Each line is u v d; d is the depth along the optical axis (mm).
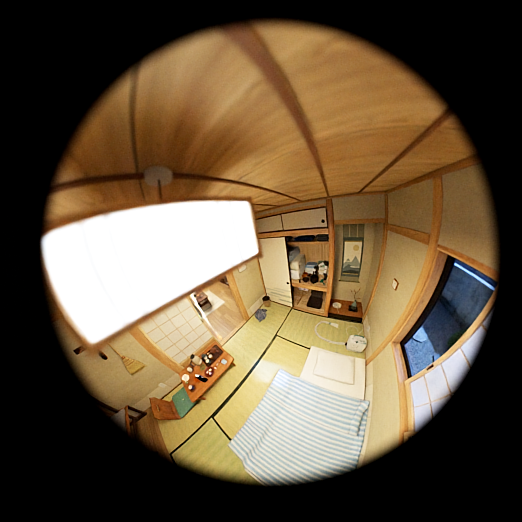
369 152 254
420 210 383
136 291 96
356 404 386
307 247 2733
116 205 63
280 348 1540
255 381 1007
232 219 267
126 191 180
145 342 636
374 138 172
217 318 2434
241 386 928
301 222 1727
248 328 2086
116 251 71
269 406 645
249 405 667
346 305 2016
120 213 71
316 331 1692
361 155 289
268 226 2175
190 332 1232
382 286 1066
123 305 74
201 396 648
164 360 752
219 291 3780
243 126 170
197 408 508
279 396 752
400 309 580
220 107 103
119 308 67
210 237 222
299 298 2803
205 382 779
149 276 117
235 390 864
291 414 503
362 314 1628
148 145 104
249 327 2112
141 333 636
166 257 144
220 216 236
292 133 215
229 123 150
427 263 339
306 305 2486
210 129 150
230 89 71
